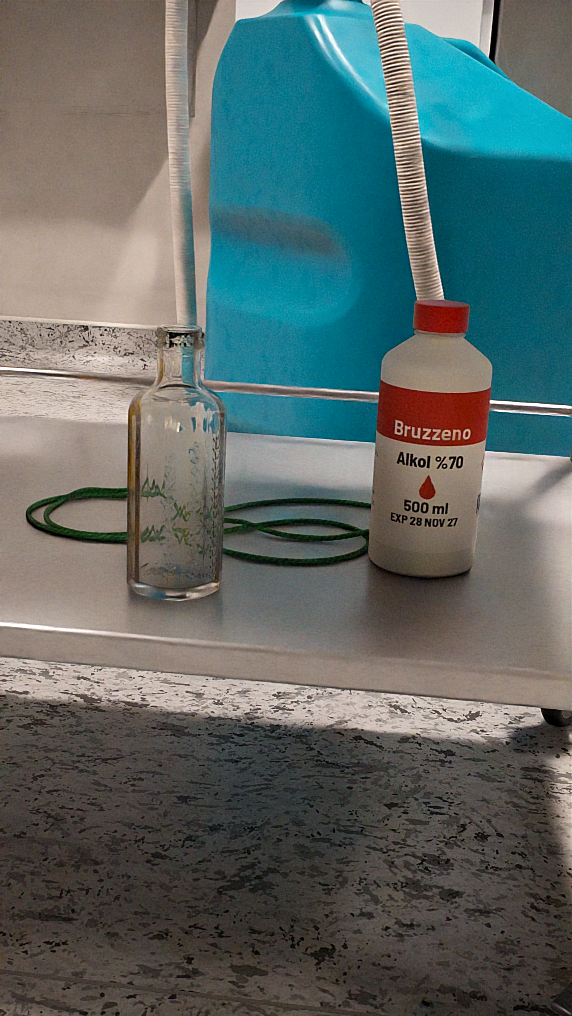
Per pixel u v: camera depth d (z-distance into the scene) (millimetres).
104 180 2657
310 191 1275
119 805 994
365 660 650
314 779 1048
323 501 911
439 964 821
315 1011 772
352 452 1065
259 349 1402
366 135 1222
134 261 2702
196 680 1225
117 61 2581
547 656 661
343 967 814
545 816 1008
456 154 1232
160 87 2586
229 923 853
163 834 956
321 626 686
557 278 1351
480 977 810
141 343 2752
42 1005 765
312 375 1321
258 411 1421
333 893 892
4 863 909
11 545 791
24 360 2774
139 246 2691
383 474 762
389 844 958
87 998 773
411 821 991
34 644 670
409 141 1156
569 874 930
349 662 651
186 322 1577
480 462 759
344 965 816
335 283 1298
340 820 988
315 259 1325
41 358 2777
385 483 761
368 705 1189
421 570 763
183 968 805
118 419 2288
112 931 838
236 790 1025
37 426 1101
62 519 848
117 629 668
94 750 1079
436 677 647
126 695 1185
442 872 924
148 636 662
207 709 1165
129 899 874
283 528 852
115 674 1229
